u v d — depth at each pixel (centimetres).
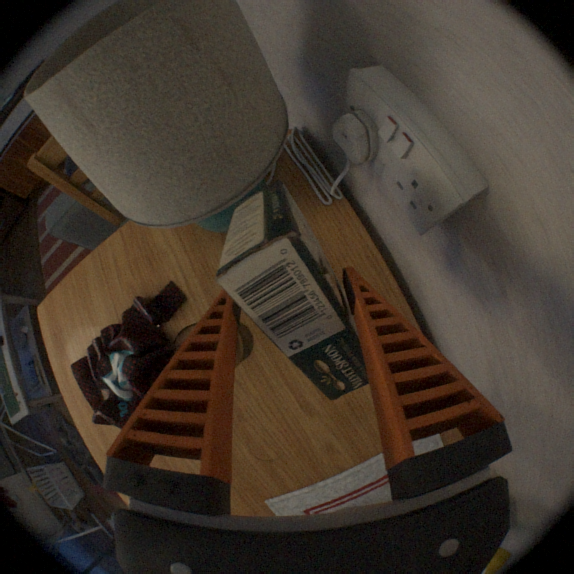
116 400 38.2
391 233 37.5
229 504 6.3
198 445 6.4
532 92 6.2
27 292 127.6
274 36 28.1
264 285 9.9
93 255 43.9
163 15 5.9
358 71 16.7
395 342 9.0
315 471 36.9
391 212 34.0
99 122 9.5
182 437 6.6
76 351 42.0
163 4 5.2
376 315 10.5
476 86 10.1
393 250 40.0
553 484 10.6
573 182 7.0
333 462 36.9
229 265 9.5
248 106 15.0
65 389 41.3
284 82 38.4
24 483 96.2
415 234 30.9
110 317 42.1
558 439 11.8
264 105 16.5
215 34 8.9
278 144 20.9
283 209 11.3
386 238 40.2
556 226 10.0
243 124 15.7
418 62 13.0
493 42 5.9
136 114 10.2
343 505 35.1
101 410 34.7
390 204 33.0
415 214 22.2
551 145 7.3
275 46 30.6
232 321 11.0
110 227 86.3
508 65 6.4
